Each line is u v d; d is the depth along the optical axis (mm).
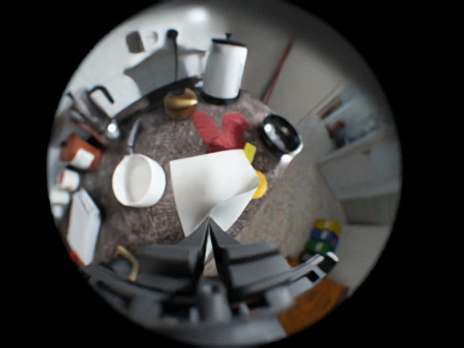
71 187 116
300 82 661
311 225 1194
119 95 189
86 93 72
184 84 346
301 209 1249
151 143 253
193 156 265
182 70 295
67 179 101
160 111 294
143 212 194
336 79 388
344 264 469
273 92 960
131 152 219
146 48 125
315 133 2015
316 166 1611
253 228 1059
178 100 217
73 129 105
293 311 303
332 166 1278
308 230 1159
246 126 331
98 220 134
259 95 1046
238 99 360
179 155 258
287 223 1144
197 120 303
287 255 992
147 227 185
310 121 2163
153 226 190
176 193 223
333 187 1427
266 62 558
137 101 250
